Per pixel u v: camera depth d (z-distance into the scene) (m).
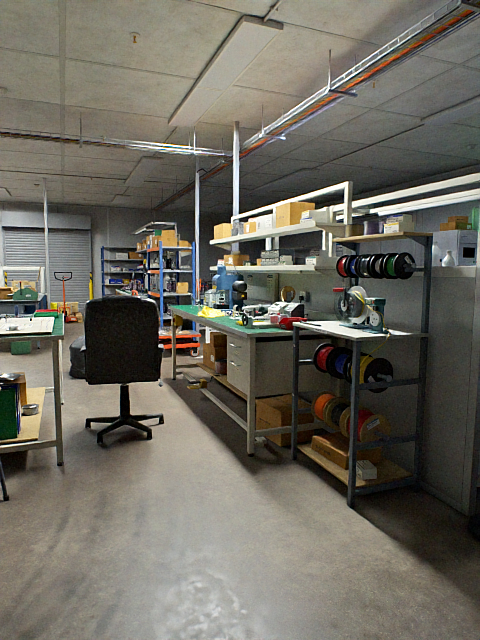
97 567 1.918
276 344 3.141
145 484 2.676
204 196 10.642
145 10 2.997
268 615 1.657
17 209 11.691
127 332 3.211
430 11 2.976
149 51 3.571
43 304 8.779
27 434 2.951
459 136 5.747
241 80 4.117
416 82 4.116
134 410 4.088
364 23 3.137
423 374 2.520
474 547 2.072
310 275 3.763
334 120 5.197
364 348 3.114
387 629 1.591
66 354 6.750
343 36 3.314
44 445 2.873
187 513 2.359
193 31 3.265
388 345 2.880
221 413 4.023
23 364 6.014
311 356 3.255
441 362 2.474
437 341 2.497
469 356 2.299
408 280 2.693
